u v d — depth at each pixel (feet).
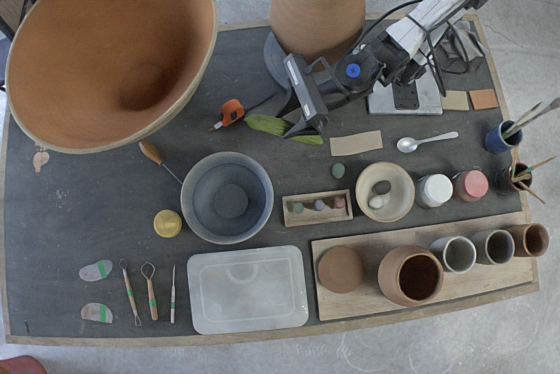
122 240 2.950
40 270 2.891
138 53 3.107
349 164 3.076
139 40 3.037
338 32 2.137
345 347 5.187
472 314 5.265
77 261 2.912
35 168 3.055
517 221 2.939
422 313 2.858
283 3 2.093
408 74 2.770
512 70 6.019
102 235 2.955
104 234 2.957
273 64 2.862
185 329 2.829
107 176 3.046
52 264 2.903
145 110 3.059
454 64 3.260
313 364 5.141
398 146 3.064
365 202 2.955
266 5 6.175
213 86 3.193
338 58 2.465
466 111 3.175
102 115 2.877
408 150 3.082
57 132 2.399
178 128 3.123
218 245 2.952
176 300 2.870
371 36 3.297
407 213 3.007
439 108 3.119
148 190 3.026
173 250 2.941
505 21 6.219
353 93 2.045
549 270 5.378
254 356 5.157
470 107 3.183
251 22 3.310
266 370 5.120
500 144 2.884
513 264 2.872
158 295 2.875
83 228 2.963
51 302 2.842
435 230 2.924
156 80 3.148
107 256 2.925
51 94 2.615
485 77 3.243
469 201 2.865
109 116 2.906
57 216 2.979
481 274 2.859
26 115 2.267
